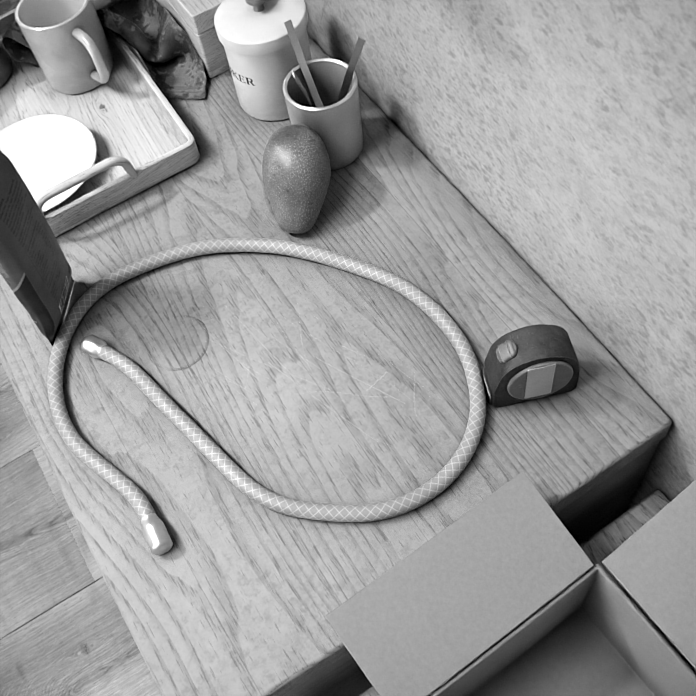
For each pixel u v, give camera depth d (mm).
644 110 539
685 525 634
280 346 781
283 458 727
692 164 526
